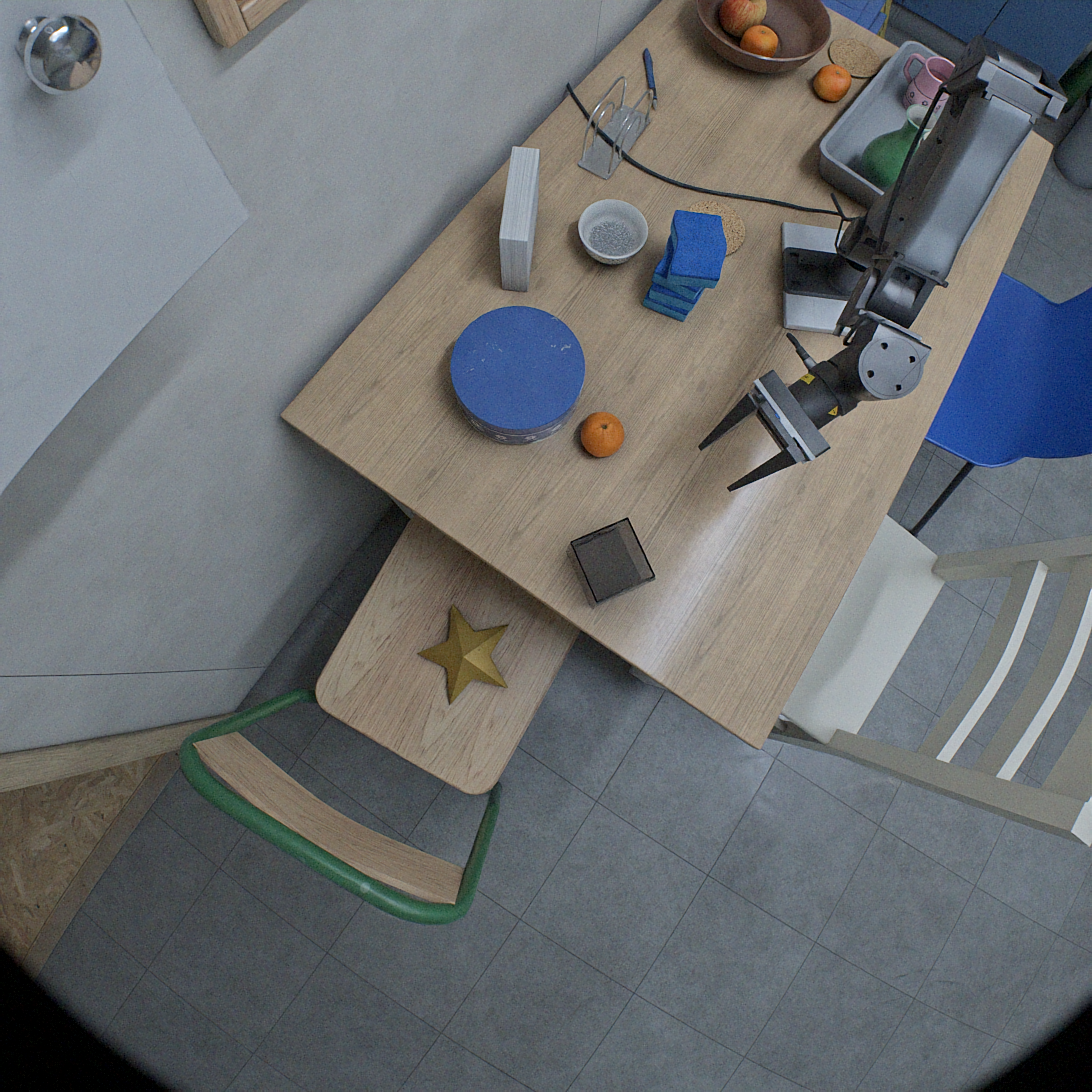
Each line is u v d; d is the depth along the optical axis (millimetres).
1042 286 1902
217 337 680
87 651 775
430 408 872
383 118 705
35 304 308
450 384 883
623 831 1401
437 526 828
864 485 883
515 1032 1264
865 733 1495
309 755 1400
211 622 1058
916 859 1417
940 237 607
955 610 1594
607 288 942
